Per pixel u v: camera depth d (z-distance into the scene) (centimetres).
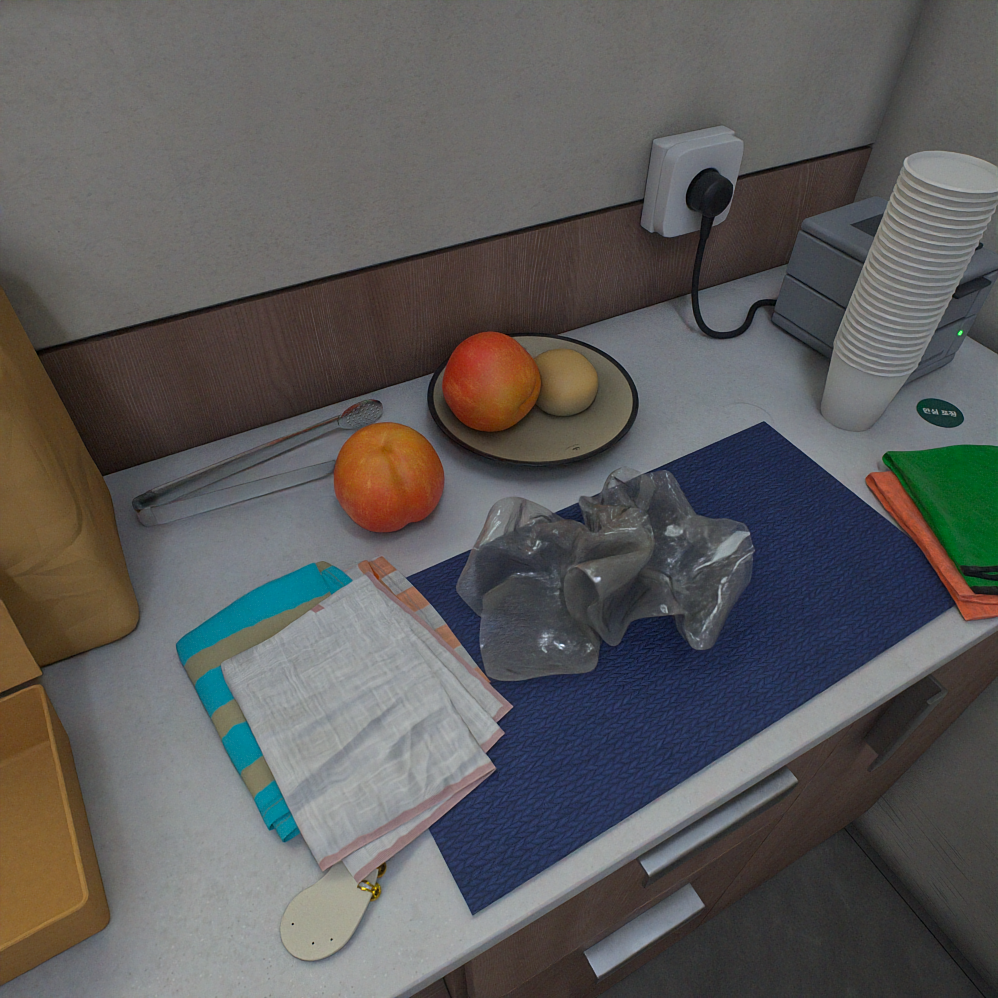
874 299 58.4
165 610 52.7
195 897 39.8
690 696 48.4
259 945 38.3
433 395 66.1
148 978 37.2
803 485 62.0
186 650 49.0
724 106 69.0
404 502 54.2
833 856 125.4
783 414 68.9
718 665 50.0
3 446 37.8
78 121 45.4
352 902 39.4
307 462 63.4
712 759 45.4
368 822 41.4
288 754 42.5
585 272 74.0
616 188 69.1
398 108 54.5
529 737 46.2
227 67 47.4
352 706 44.9
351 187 56.7
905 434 67.2
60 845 41.3
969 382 72.8
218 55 46.8
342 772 42.6
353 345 66.1
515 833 42.2
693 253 79.8
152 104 46.7
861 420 66.1
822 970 113.7
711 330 76.6
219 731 45.4
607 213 70.5
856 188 86.1
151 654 50.2
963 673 74.0
